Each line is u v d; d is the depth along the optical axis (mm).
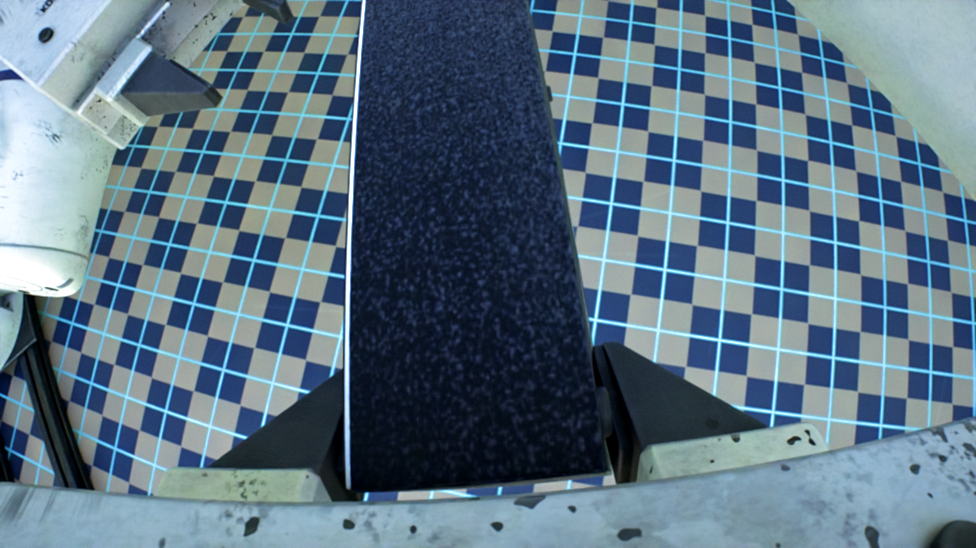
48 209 253
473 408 72
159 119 660
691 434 69
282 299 567
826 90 583
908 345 490
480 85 95
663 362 513
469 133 91
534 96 91
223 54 680
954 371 475
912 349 488
